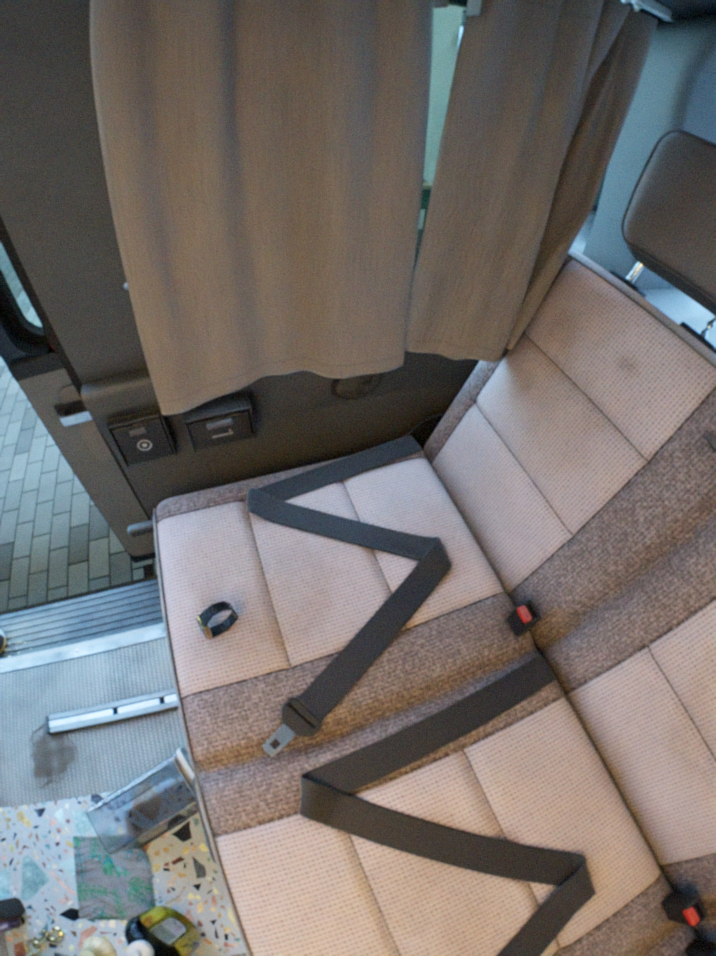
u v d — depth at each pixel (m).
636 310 0.538
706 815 0.383
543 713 0.552
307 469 0.817
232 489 0.766
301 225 0.492
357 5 0.297
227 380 0.606
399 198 0.474
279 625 0.617
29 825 0.626
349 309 0.570
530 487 0.687
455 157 0.474
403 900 0.379
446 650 0.608
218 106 0.335
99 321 0.553
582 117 0.480
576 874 0.384
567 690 0.598
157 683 0.905
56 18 0.241
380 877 0.398
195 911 0.586
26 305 3.042
